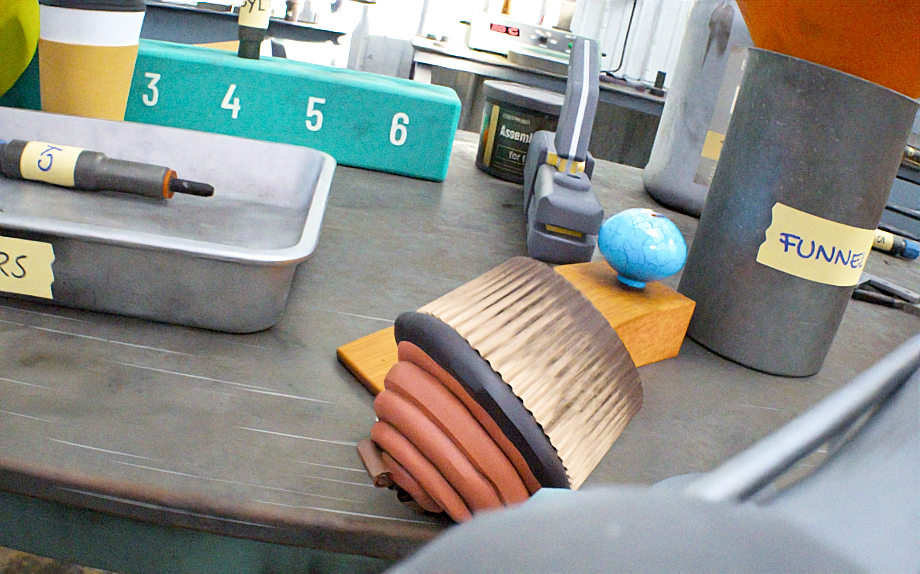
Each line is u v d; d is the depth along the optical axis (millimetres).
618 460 228
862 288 520
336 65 2268
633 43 2761
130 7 366
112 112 391
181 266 232
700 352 327
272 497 178
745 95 308
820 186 285
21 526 201
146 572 210
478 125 2865
